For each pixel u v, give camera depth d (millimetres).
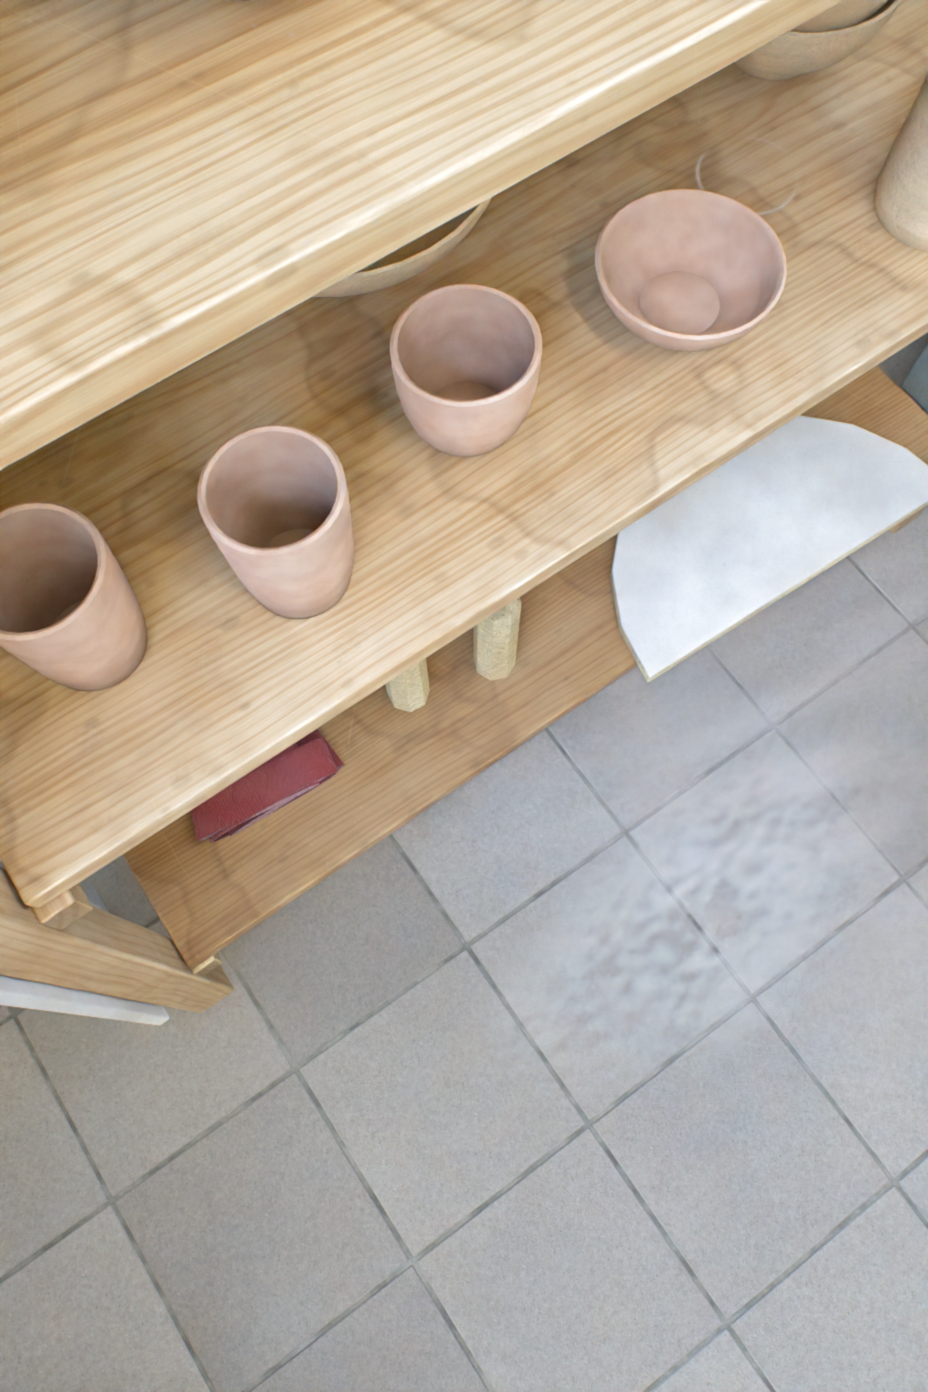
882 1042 982
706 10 307
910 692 1101
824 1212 933
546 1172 947
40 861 546
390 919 1025
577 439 630
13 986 586
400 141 291
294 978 1007
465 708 911
